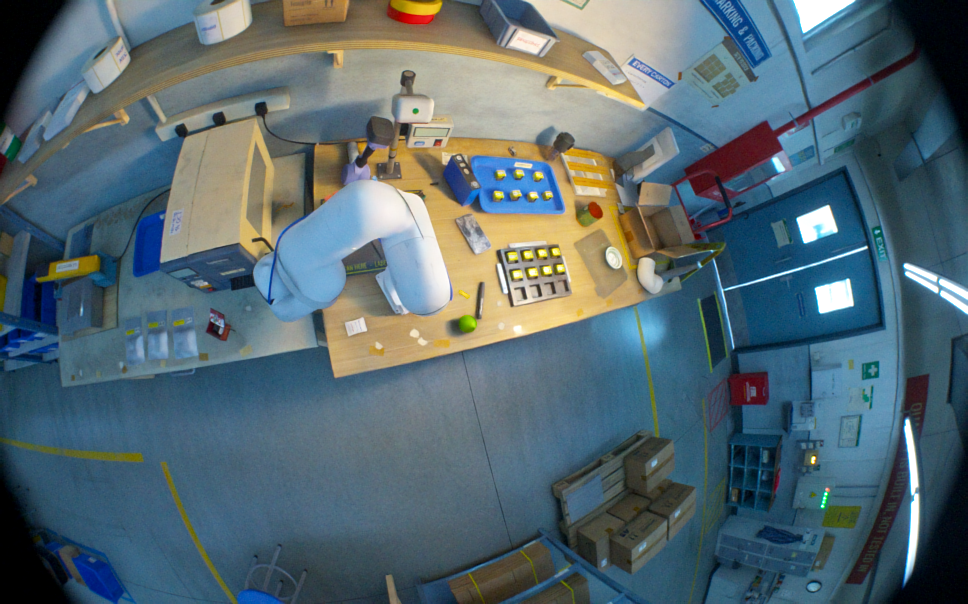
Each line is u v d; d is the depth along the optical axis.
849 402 1.255
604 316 2.147
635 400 2.119
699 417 2.464
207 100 0.445
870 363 1.041
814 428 1.668
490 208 1.003
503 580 1.196
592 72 0.558
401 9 0.349
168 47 0.184
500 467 1.618
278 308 0.393
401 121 0.505
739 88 0.746
